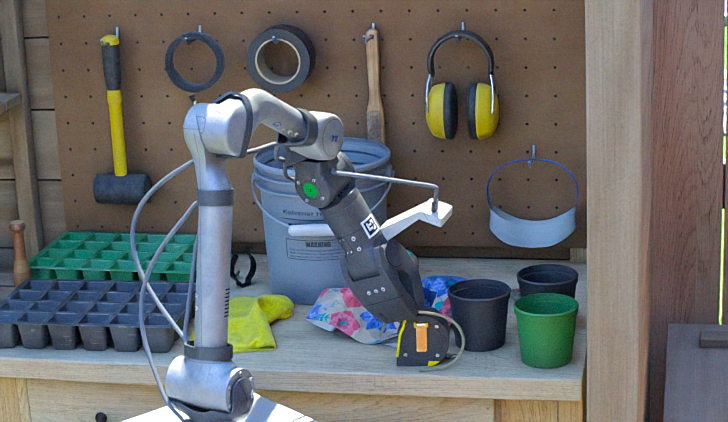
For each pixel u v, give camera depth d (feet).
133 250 7.247
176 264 9.068
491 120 8.840
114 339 8.145
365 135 9.262
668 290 9.513
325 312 8.278
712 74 9.086
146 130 9.527
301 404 8.000
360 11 9.055
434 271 9.221
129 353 8.150
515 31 8.909
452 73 9.052
